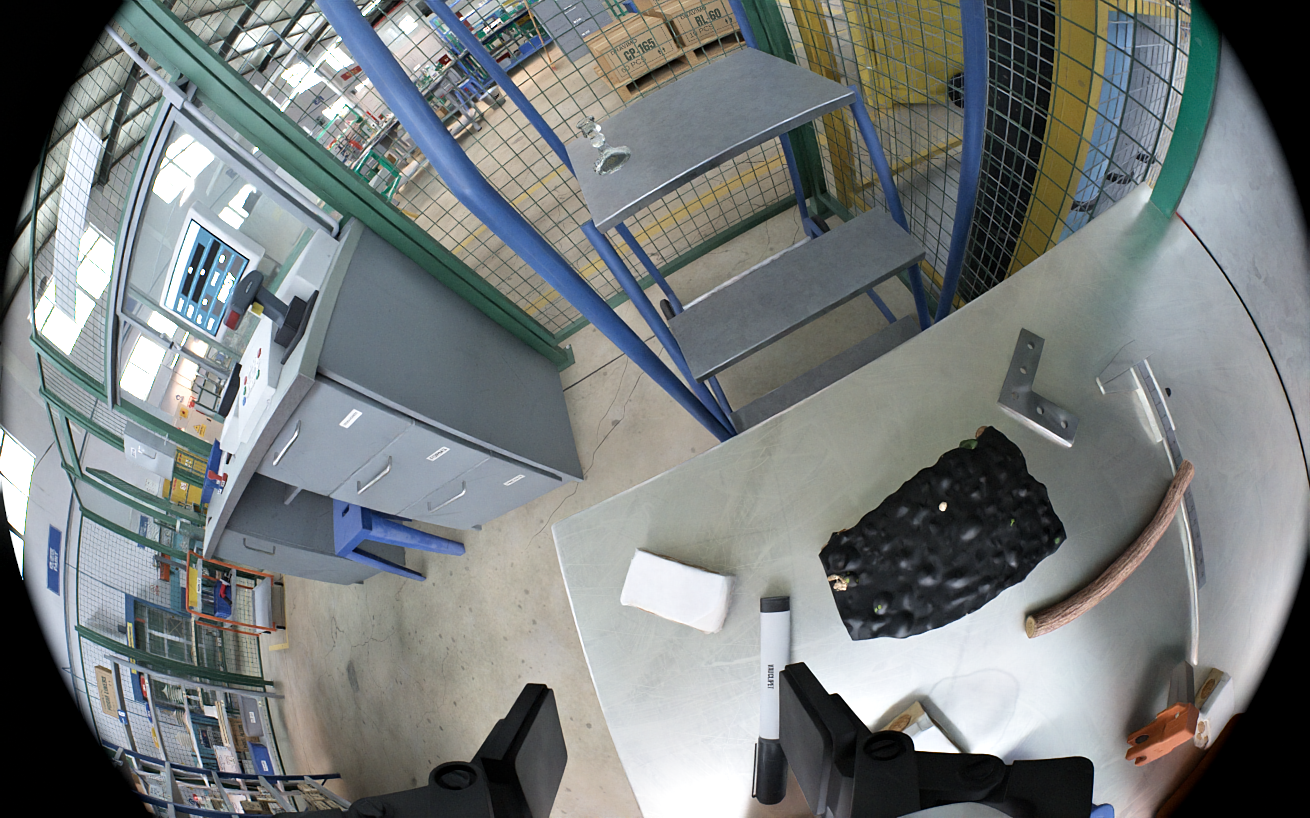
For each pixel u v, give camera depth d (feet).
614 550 0.883
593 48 7.312
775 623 0.634
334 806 2.494
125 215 0.962
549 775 0.233
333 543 4.170
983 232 2.400
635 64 7.427
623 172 2.091
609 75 8.325
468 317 3.799
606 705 0.730
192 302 1.821
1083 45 0.529
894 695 0.521
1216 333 0.316
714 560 0.782
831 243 2.291
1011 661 0.440
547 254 1.103
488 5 67.480
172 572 10.286
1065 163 1.081
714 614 0.669
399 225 2.942
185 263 1.564
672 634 0.750
